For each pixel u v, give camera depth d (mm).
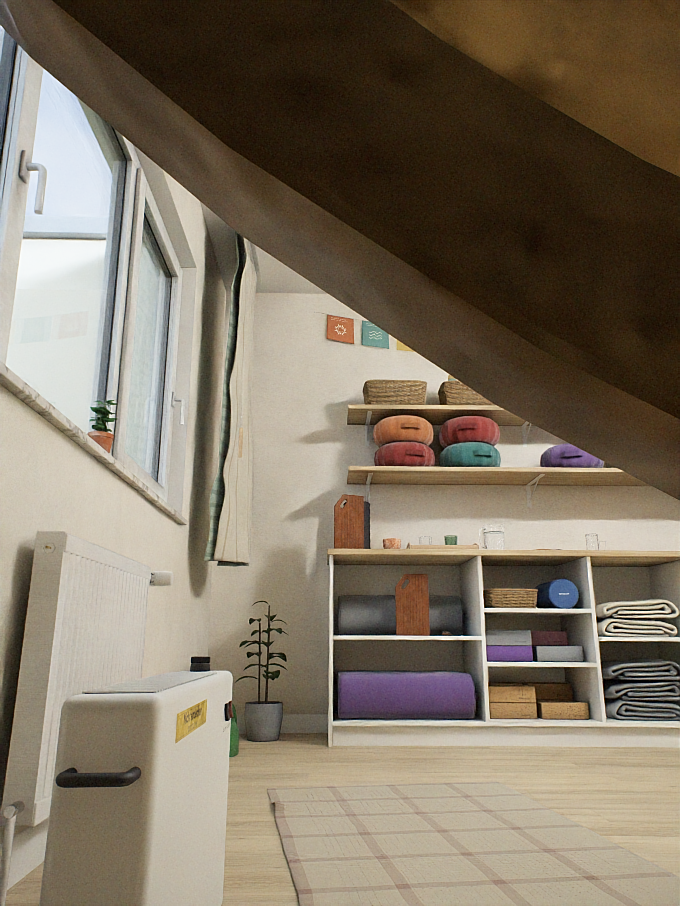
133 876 648
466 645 3683
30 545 1489
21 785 1319
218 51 102
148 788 668
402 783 2386
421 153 98
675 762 2853
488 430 3760
